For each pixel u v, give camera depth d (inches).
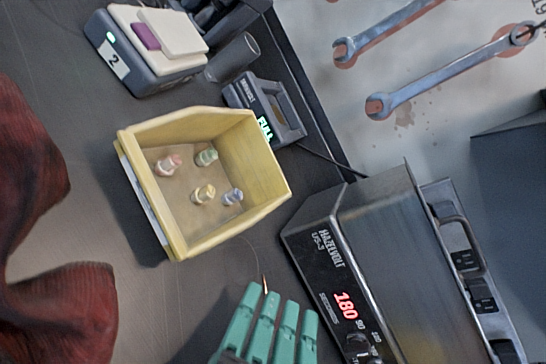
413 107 17.26
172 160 8.88
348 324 13.96
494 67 15.07
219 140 12.42
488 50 13.84
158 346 7.29
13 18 7.38
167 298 8.07
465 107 16.16
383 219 11.82
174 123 8.26
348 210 12.77
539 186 15.86
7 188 5.38
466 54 15.39
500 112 15.56
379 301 13.11
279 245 14.72
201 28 15.72
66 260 6.29
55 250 6.19
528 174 15.90
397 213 11.50
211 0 15.95
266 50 20.23
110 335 5.42
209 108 8.65
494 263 18.09
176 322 8.01
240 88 14.63
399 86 17.22
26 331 5.05
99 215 7.33
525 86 14.78
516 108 15.22
